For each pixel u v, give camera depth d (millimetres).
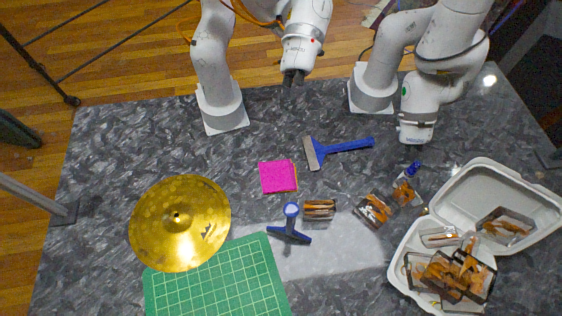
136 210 745
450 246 673
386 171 792
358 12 2372
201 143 844
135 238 708
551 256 679
